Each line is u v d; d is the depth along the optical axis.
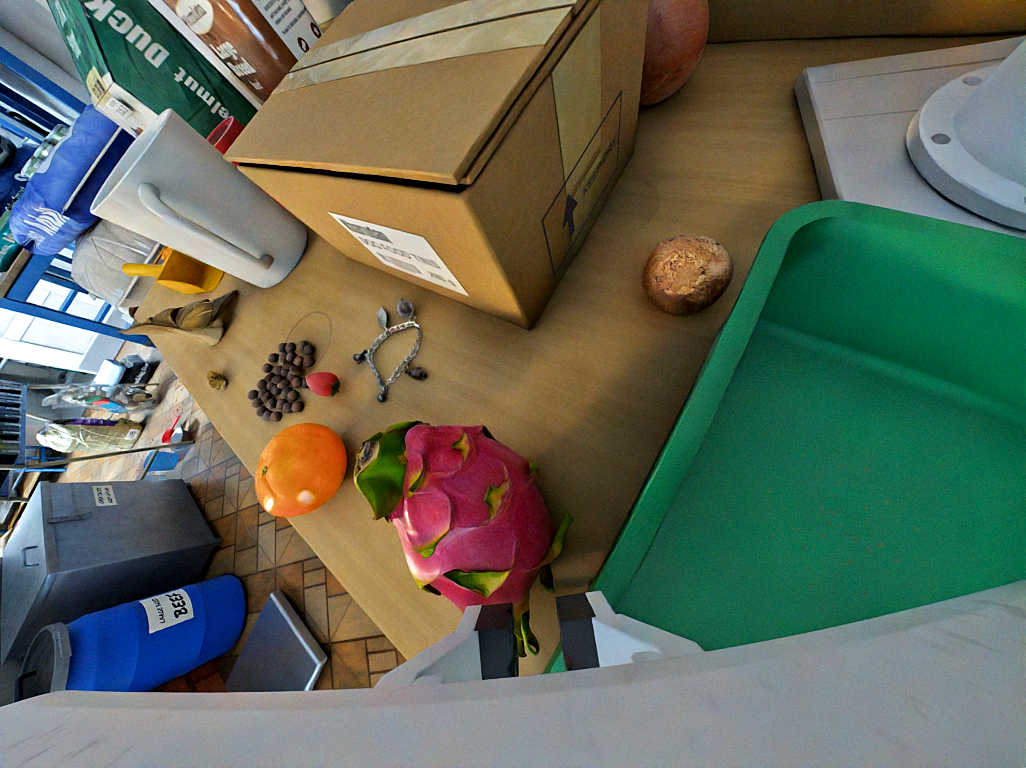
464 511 0.097
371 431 0.226
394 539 0.192
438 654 0.056
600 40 0.117
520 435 0.182
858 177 0.140
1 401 1.432
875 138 0.142
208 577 1.424
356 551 0.199
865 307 0.107
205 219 0.256
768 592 0.117
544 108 0.108
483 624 0.067
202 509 1.599
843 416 0.125
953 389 0.110
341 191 0.144
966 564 0.096
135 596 1.170
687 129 0.205
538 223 0.143
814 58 0.184
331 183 0.141
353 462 0.223
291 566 1.251
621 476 0.155
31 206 0.485
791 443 0.129
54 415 3.082
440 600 0.169
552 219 0.154
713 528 0.131
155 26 0.290
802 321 0.131
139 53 0.288
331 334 0.280
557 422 0.176
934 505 0.105
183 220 0.217
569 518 0.130
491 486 0.101
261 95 0.306
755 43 0.206
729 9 0.197
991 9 0.137
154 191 0.210
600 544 0.149
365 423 0.230
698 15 0.161
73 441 1.854
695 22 0.163
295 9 0.239
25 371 3.478
